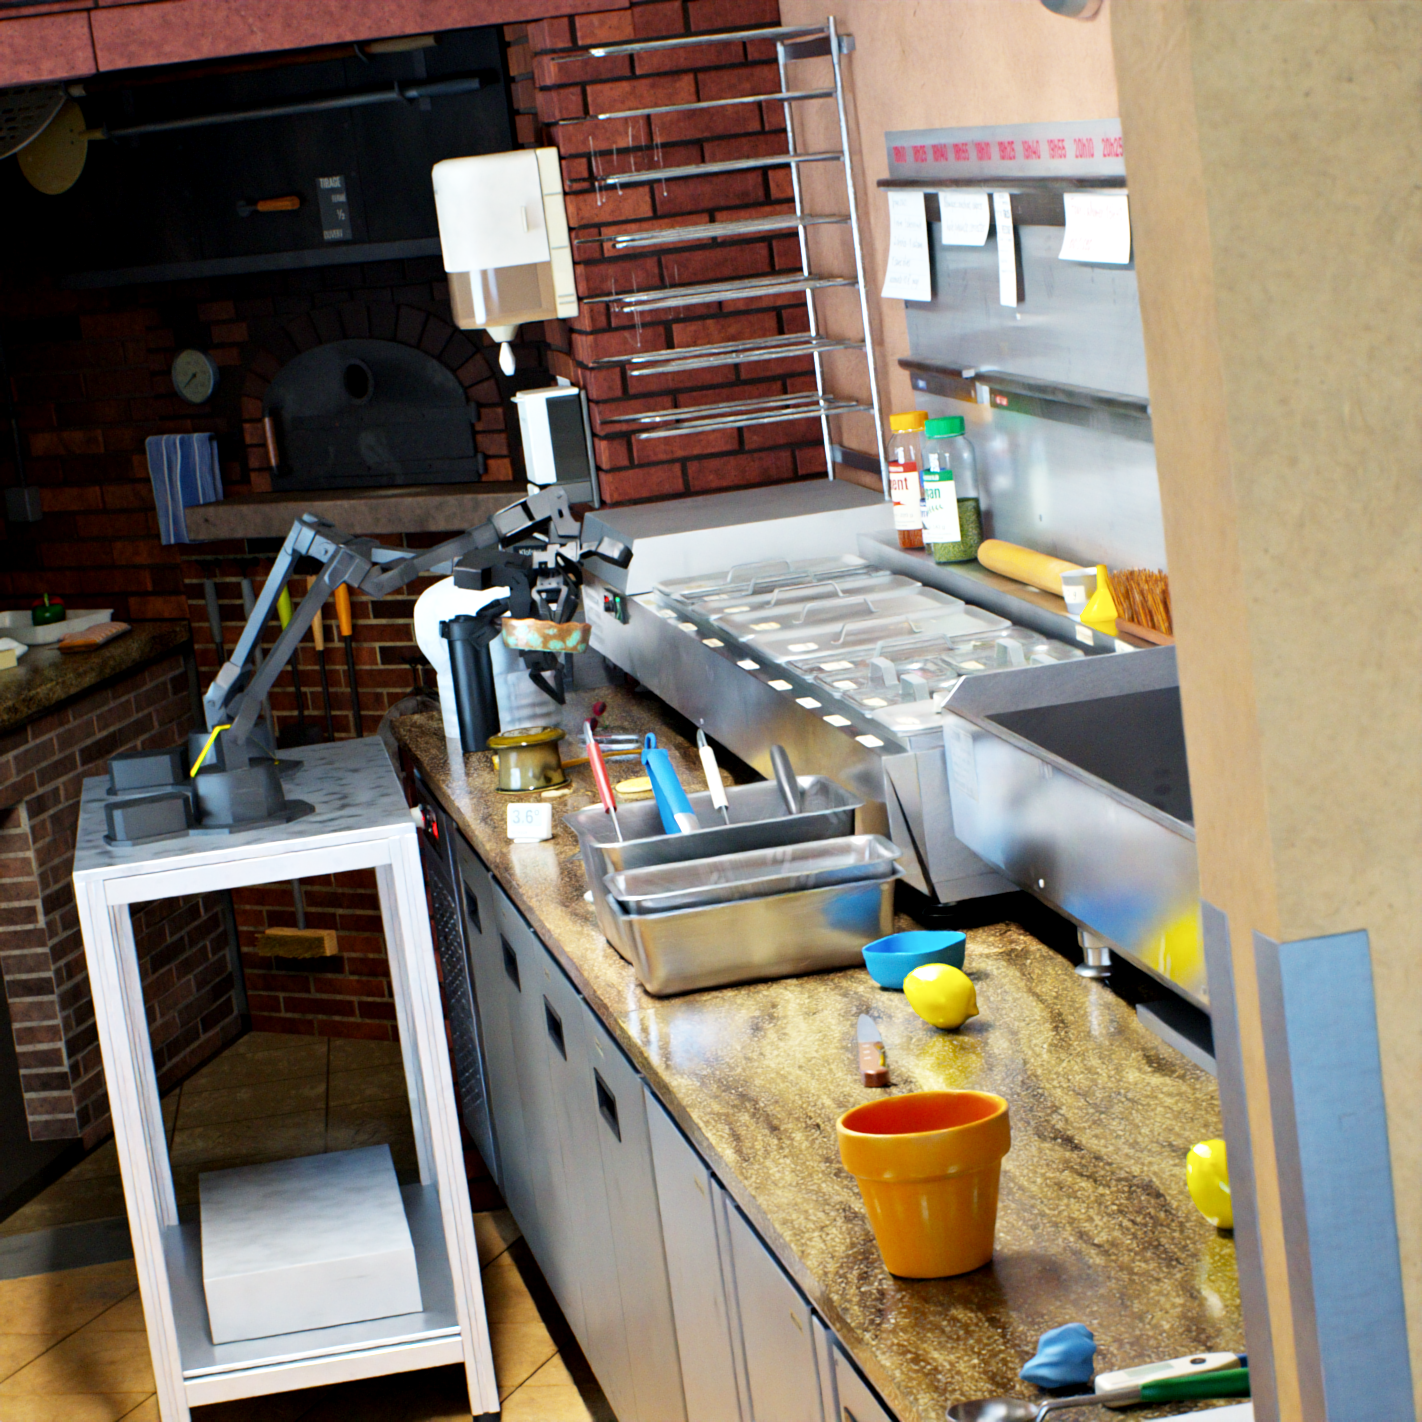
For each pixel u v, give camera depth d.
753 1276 3.899
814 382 6.990
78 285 8.195
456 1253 5.858
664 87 6.854
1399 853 1.801
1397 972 1.811
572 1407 5.955
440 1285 6.124
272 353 8.234
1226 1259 3.283
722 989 4.501
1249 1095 1.887
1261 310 1.746
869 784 4.684
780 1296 3.750
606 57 6.826
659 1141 4.437
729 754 6.090
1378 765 1.792
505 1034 6.003
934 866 4.621
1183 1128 3.693
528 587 6.161
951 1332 3.183
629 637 6.445
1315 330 1.752
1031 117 5.350
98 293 8.511
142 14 6.661
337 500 7.965
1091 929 4.093
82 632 8.338
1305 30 1.729
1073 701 4.597
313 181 7.728
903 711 4.788
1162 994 4.220
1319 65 1.733
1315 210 1.743
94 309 8.547
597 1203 5.143
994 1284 3.294
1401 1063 1.819
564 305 6.912
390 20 6.741
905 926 4.712
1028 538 5.726
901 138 6.113
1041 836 4.189
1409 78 1.742
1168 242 1.797
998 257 5.639
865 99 6.322
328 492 8.165
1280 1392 1.916
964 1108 3.399
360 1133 7.737
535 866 5.378
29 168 8.138
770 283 6.734
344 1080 8.189
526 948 5.508
